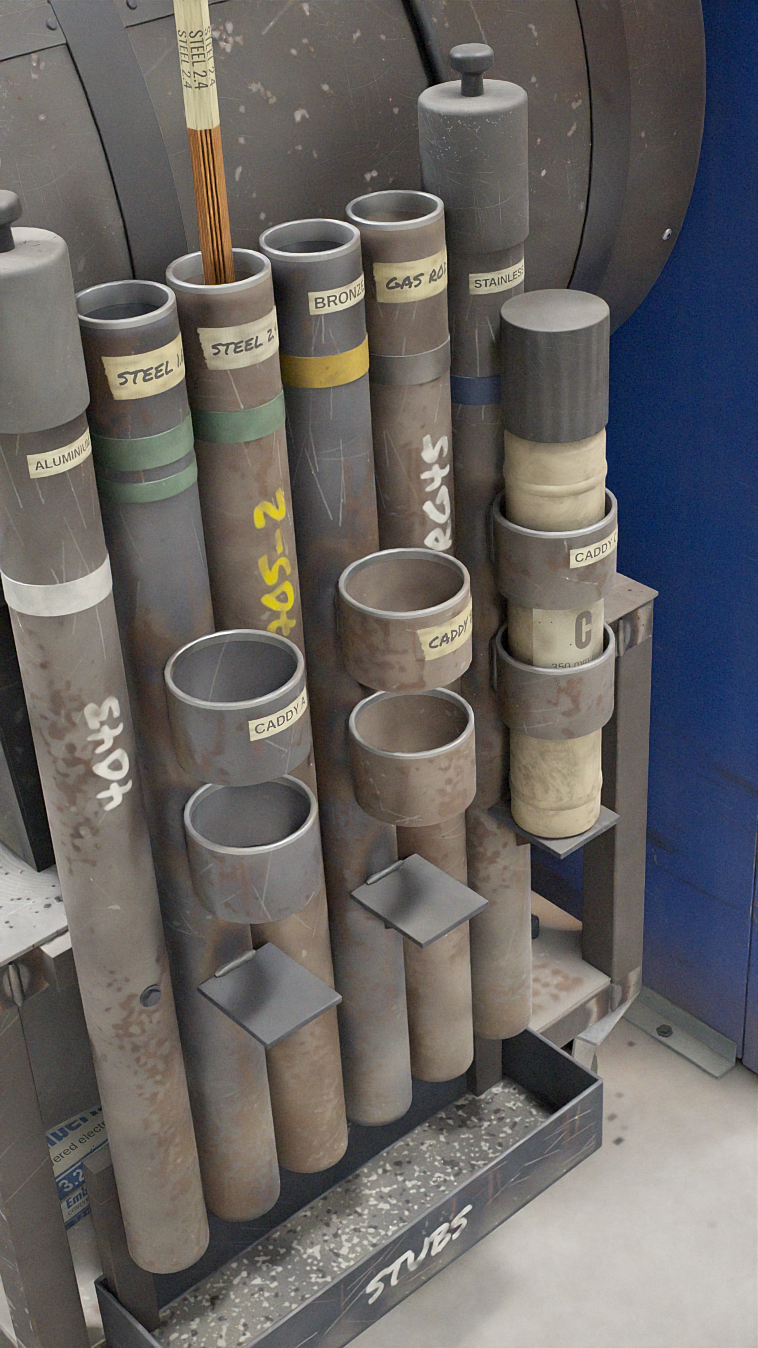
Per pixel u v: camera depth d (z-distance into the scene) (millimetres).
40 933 1198
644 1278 1670
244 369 1030
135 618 1068
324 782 1239
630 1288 1662
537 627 1211
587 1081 1510
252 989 1196
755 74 1376
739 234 1447
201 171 989
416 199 1114
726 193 1441
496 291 1140
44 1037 1290
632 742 1564
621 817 1597
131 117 1035
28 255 921
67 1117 1337
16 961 1190
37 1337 1346
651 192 1335
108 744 1068
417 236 1078
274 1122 1358
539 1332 1629
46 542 990
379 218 1123
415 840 1315
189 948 1200
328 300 1052
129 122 1035
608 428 1645
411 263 1085
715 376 1525
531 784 1284
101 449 1012
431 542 1187
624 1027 1929
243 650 1094
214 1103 1276
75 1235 1484
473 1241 1456
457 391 1178
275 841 1169
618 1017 1710
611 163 1285
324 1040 1313
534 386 1119
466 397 1177
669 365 1559
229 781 1054
